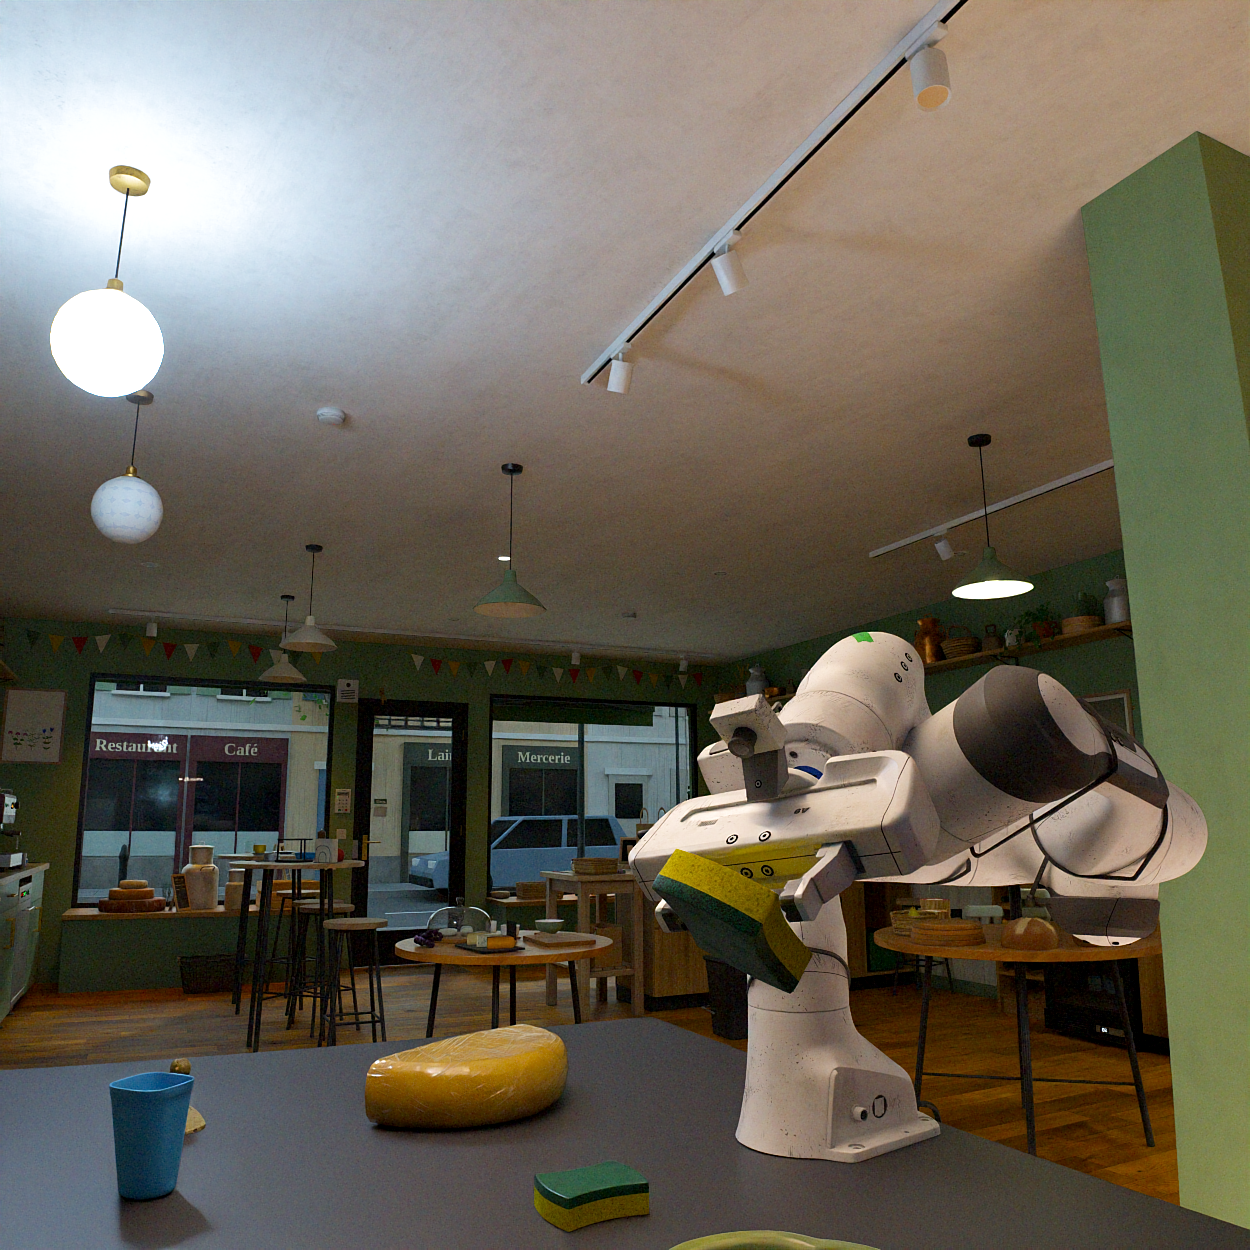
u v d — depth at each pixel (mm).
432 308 3068
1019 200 2528
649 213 2593
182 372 3470
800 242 2727
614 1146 1017
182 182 2422
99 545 5620
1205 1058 2064
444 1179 920
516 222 2626
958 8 1871
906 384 3632
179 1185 891
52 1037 5362
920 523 5349
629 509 5082
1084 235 2534
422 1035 5577
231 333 3199
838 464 4455
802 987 1017
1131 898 949
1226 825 2072
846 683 703
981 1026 5637
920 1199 855
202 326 3148
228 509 5008
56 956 7274
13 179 2380
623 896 6766
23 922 5911
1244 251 2228
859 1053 1026
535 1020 6012
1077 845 819
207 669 8113
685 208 2572
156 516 3534
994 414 3901
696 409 3852
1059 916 992
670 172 2424
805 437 4139
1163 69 2053
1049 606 6342
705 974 6408
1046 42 1989
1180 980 2137
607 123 2246
